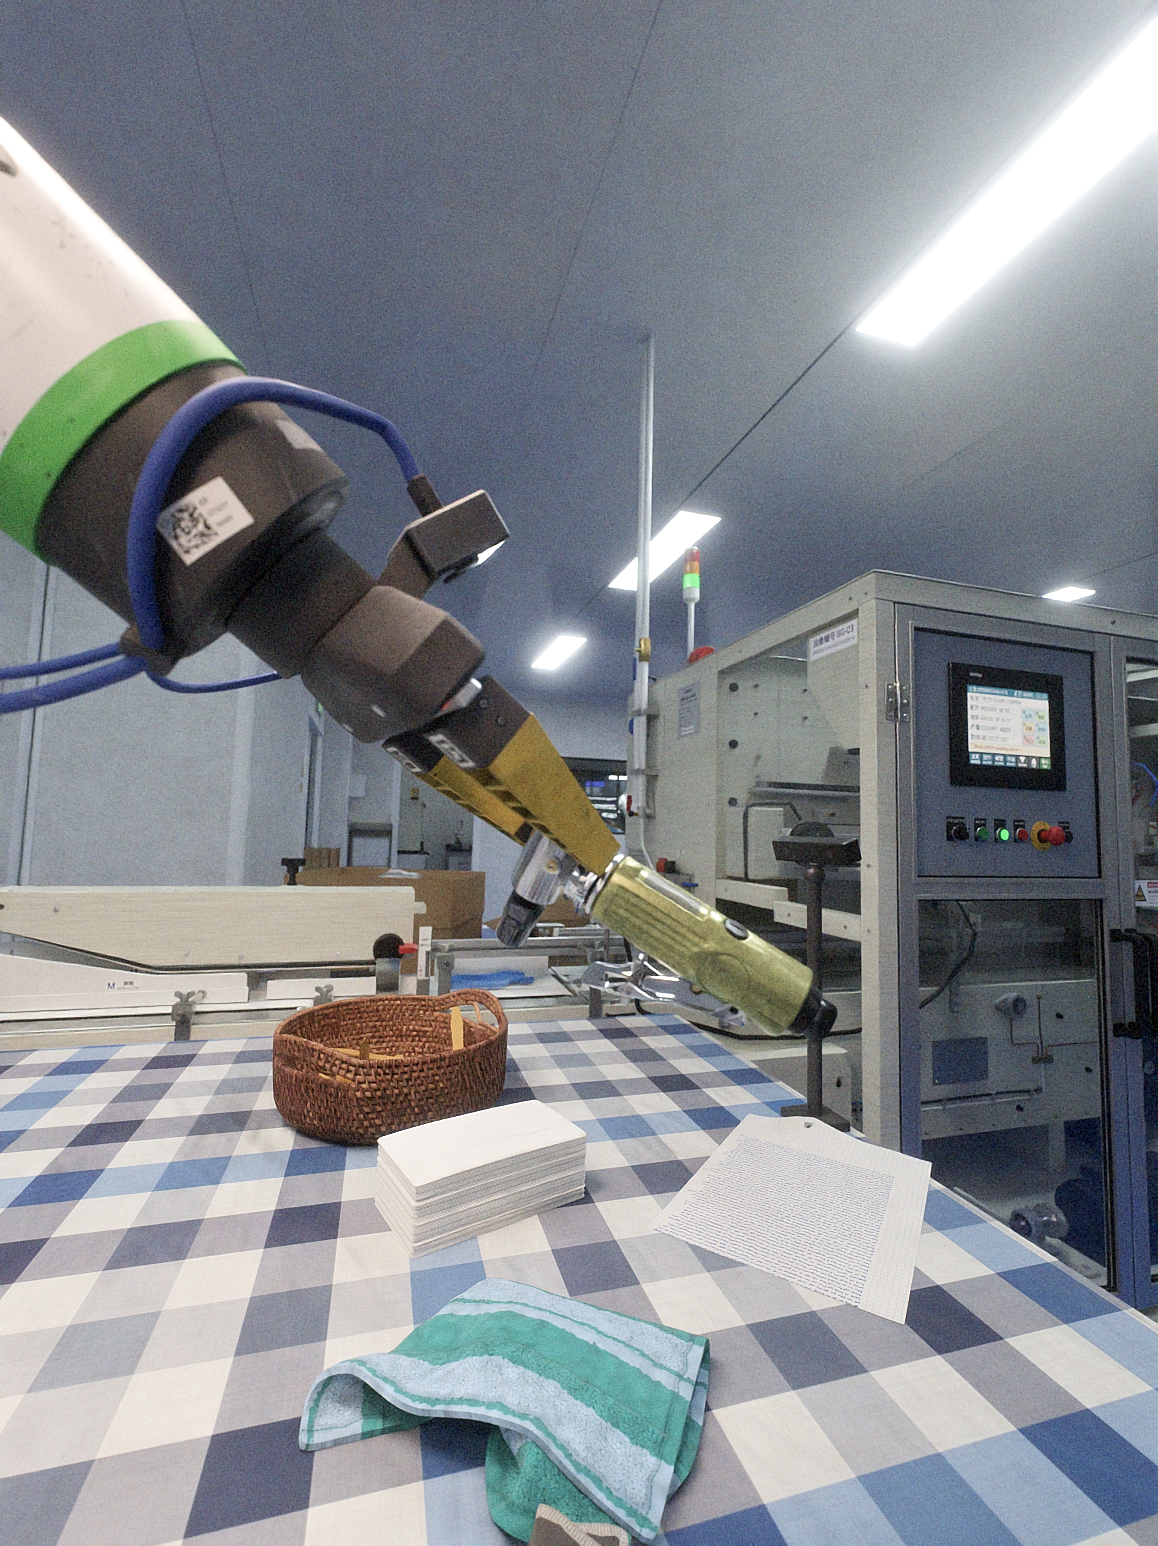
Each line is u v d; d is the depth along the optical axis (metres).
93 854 2.834
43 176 0.205
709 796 1.830
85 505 0.207
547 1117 0.681
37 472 0.201
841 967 1.883
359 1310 0.487
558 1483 0.343
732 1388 0.428
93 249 0.204
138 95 1.586
